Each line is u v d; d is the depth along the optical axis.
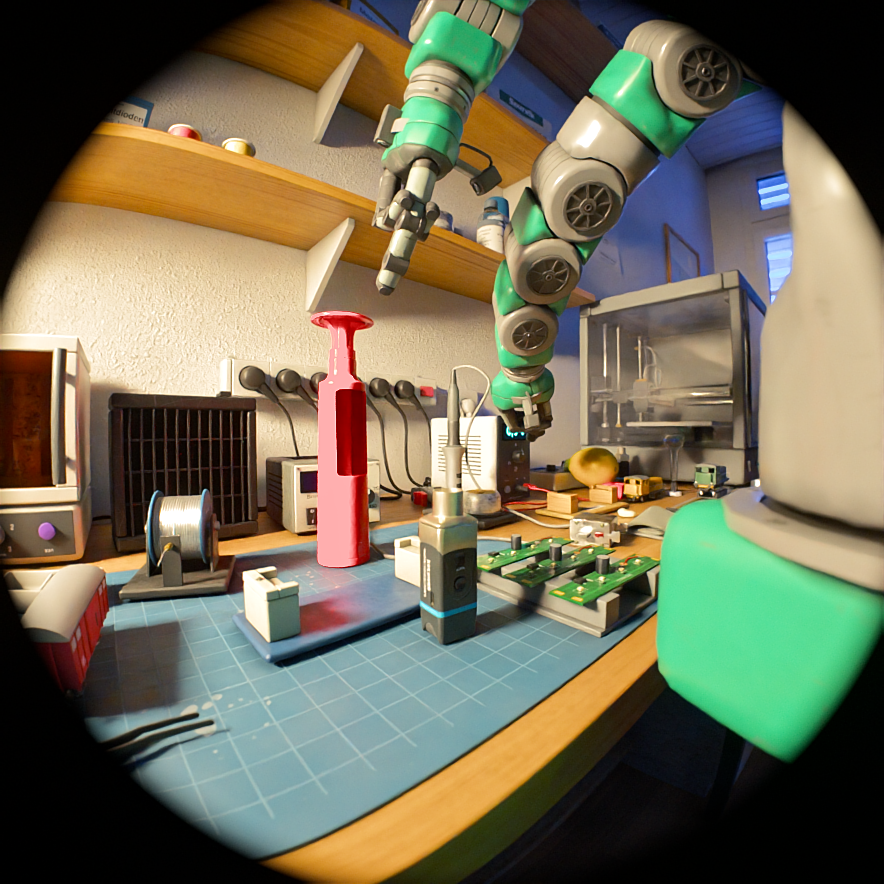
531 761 0.148
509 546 0.448
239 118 0.635
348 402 0.394
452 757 0.149
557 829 0.784
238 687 0.189
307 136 0.721
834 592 0.090
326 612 0.262
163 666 0.200
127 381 0.549
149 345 0.567
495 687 0.196
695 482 0.636
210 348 0.626
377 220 0.349
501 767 0.145
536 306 0.445
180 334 0.596
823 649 0.090
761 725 0.104
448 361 0.965
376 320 0.833
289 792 0.127
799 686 0.095
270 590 0.220
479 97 0.752
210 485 0.457
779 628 0.103
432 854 0.108
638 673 0.206
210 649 0.223
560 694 0.192
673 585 0.143
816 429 0.092
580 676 0.206
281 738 0.155
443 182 0.952
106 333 0.528
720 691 0.120
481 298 1.011
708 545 0.130
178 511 0.315
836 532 0.091
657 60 0.262
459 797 0.131
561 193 0.346
